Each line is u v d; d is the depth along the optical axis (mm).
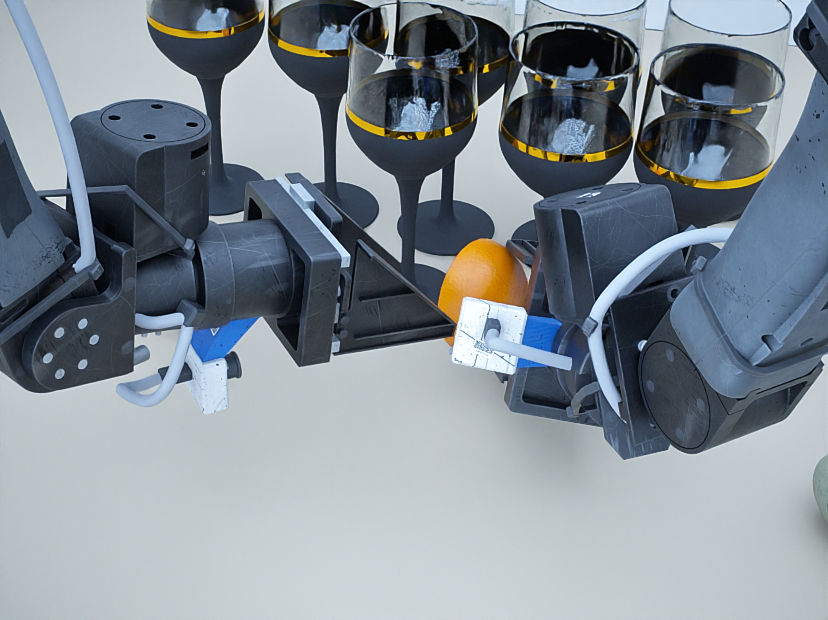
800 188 503
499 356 735
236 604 749
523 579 769
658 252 633
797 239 512
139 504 809
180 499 813
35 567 767
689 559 783
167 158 670
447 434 865
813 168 492
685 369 617
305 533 793
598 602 756
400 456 848
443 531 797
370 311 773
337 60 944
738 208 831
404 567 774
